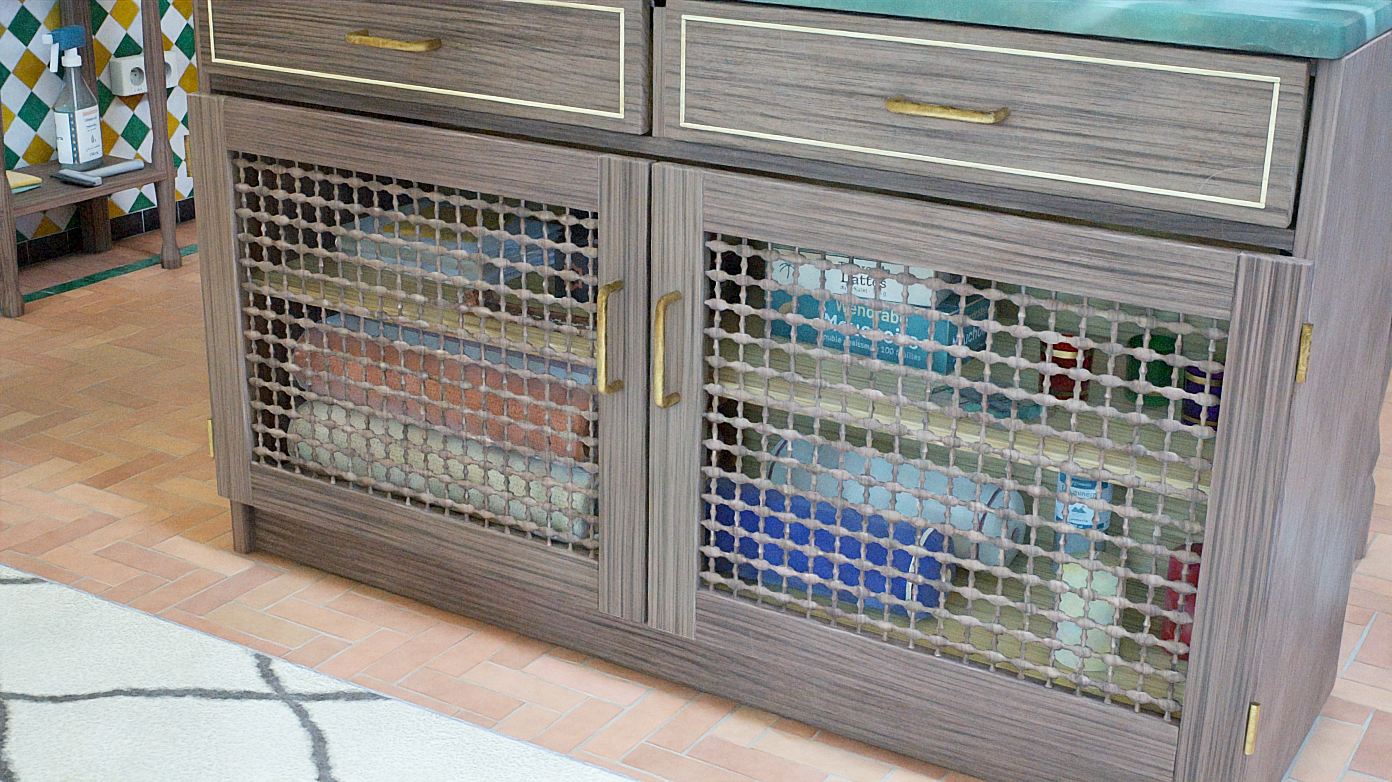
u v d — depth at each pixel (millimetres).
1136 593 2032
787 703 1949
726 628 1912
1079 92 1547
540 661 2068
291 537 2293
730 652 1970
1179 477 1655
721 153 1774
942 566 1758
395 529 2133
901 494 2077
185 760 1844
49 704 1945
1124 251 1562
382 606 2192
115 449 2657
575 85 1820
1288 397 1521
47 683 1987
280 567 2291
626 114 1798
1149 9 1493
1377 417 2304
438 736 1897
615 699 1990
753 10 1690
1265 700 1676
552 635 2103
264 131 2061
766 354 1796
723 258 2099
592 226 1860
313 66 1999
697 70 1740
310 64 2000
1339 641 2003
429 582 2185
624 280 1852
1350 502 1883
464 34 1876
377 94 1961
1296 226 1499
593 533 1982
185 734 1892
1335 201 1513
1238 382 1541
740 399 1825
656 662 2030
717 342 1823
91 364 3012
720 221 1771
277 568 2290
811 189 1708
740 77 1718
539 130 1883
